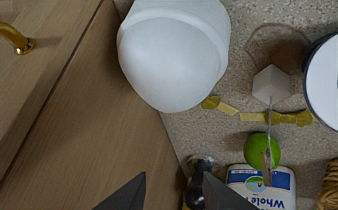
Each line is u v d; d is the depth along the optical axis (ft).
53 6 1.102
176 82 0.991
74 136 1.045
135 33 1.017
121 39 1.092
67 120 1.007
